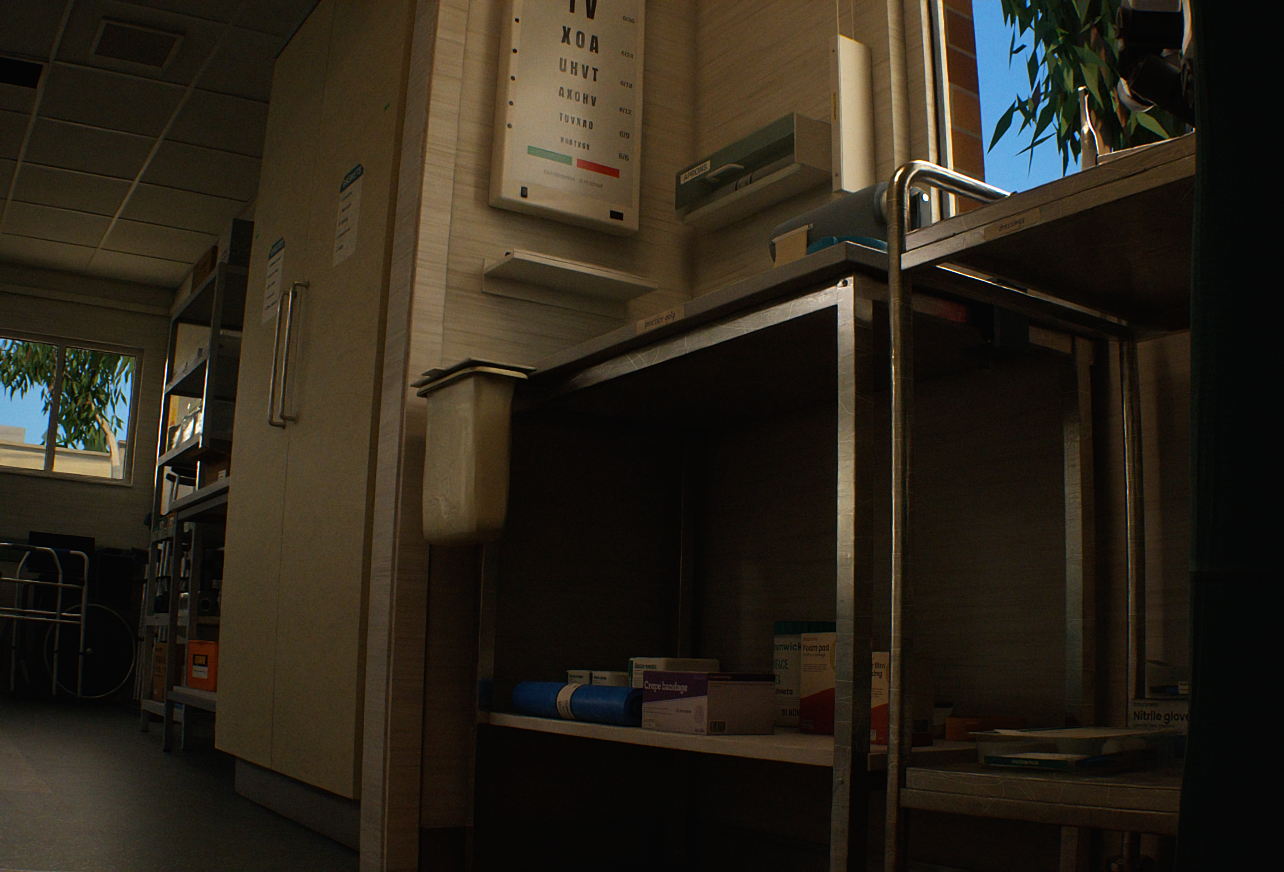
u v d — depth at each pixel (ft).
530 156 7.589
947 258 4.097
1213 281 0.881
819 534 6.980
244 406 10.527
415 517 7.037
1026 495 5.731
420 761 6.864
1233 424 0.869
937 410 6.300
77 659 21.774
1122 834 4.702
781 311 5.000
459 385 6.507
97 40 13.905
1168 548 5.009
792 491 7.228
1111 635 5.211
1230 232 0.877
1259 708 0.857
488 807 6.866
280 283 9.975
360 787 7.360
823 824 6.644
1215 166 0.886
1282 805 0.848
